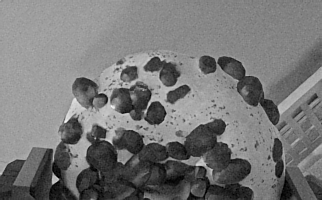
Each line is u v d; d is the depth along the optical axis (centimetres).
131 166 20.3
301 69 111.4
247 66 94.9
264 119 20.7
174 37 74.4
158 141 20.0
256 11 82.9
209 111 19.6
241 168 19.8
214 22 77.9
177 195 21.8
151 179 20.7
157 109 19.3
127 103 19.4
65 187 21.2
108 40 66.1
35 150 22.1
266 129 20.7
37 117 68.7
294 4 88.8
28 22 56.0
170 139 20.0
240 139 19.9
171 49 76.2
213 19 77.1
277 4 85.3
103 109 20.0
